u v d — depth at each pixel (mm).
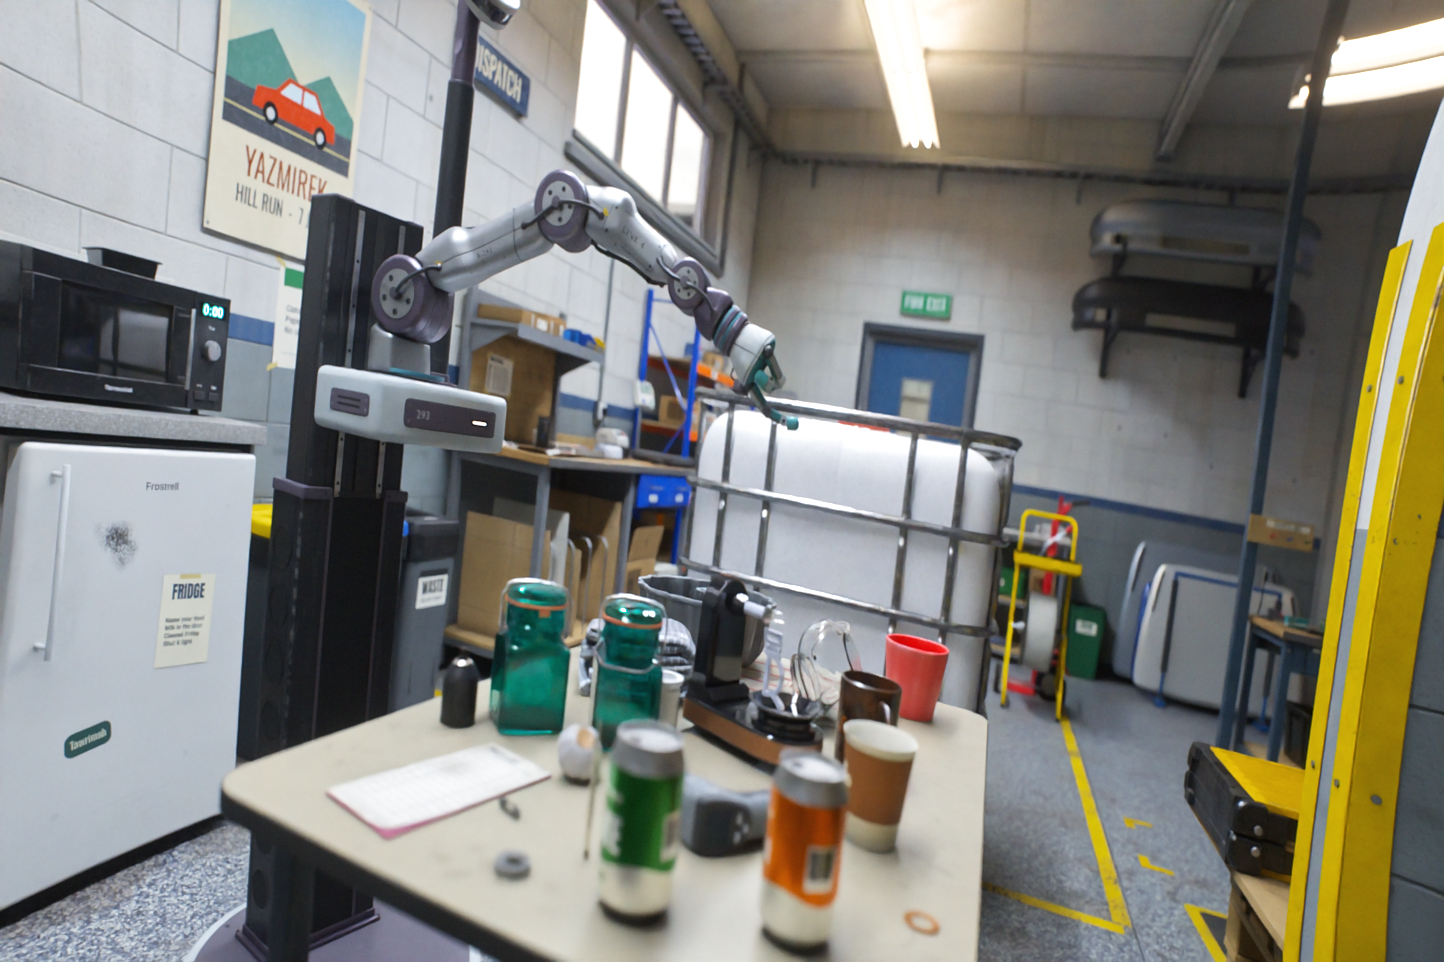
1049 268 6740
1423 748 1271
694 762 964
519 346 4164
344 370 1244
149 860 1981
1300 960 1407
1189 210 5875
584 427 4993
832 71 6720
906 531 2275
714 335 1200
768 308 7631
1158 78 5791
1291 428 6097
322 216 1294
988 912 2517
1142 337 6483
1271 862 1778
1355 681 1307
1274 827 1775
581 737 853
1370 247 5932
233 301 2636
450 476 3775
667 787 619
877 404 7358
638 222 1213
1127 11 5089
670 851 630
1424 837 1274
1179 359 6384
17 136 2074
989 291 6914
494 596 3812
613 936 608
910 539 2286
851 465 2341
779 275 7592
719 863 744
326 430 1311
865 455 2340
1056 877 2834
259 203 2665
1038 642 4948
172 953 1695
